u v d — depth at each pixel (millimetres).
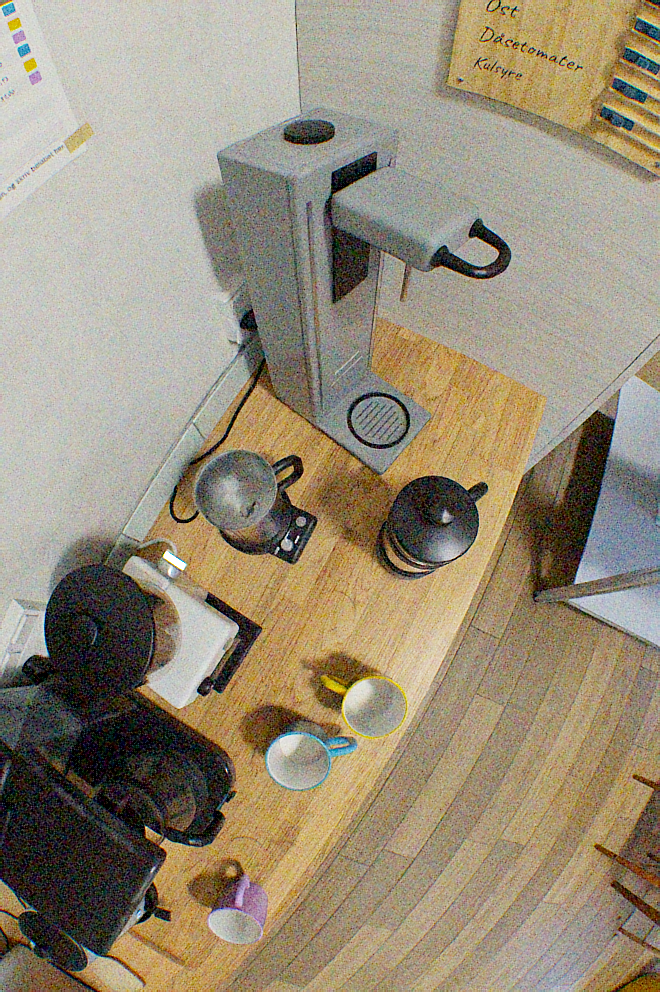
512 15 180
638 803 1169
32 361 295
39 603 429
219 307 519
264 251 358
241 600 597
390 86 326
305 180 258
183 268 420
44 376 317
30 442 335
